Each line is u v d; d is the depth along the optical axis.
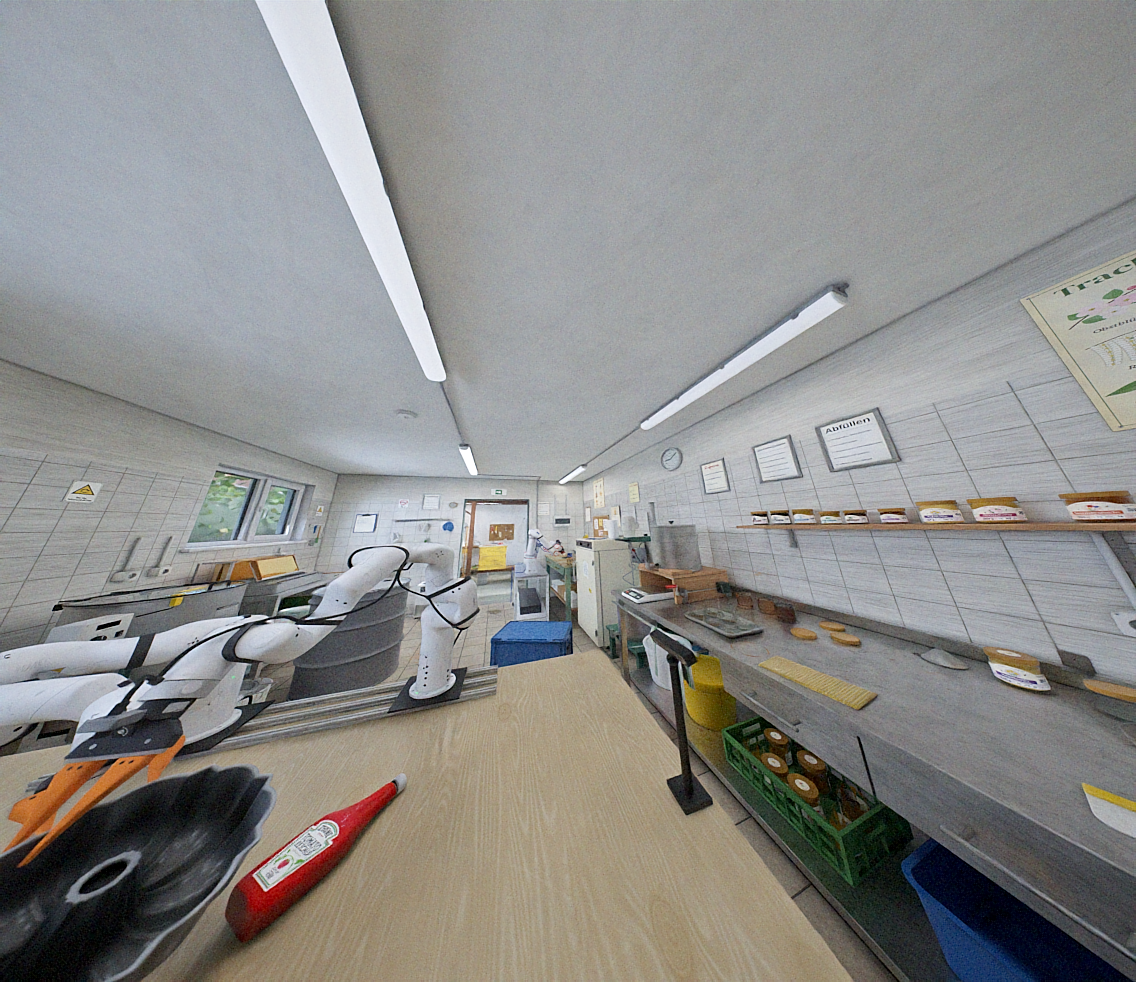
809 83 0.472
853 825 0.715
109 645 0.617
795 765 0.993
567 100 0.483
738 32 0.421
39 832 0.345
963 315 0.893
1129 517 0.590
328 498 3.393
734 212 0.666
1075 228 0.723
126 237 0.686
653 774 0.528
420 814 0.466
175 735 0.398
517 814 0.462
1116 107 0.509
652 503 2.437
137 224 0.658
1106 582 0.662
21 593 1.215
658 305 0.945
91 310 0.903
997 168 0.595
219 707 0.661
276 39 0.387
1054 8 0.408
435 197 0.620
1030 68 0.462
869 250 0.770
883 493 1.053
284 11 0.362
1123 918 0.340
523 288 0.864
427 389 1.474
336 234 0.692
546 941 0.320
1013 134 0.542
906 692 0.679
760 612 1.293
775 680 0.747
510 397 1.591
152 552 1.673
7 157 0.537
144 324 0.969
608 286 0.865
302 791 0.513
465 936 0.326
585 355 1.214
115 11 0.390
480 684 0.840
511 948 0.315
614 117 0.505
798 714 0.705
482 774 0.538
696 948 0.312
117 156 0.539
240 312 0.928
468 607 0.838
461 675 0.866
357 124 0.473
